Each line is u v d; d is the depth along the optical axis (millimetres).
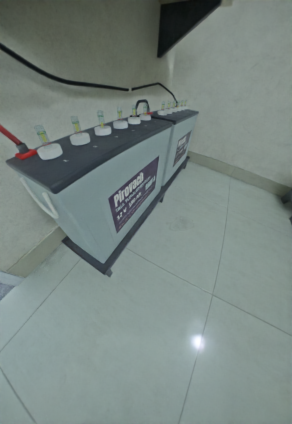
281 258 579
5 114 248
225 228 696
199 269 541
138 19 397
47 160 206
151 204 646
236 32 526
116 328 393
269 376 310
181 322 412
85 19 277
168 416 264
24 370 300
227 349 358
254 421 254
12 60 215
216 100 780
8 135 187
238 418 259
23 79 245
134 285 491
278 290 478
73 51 296
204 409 272
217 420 258
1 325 361
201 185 950
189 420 259
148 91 666
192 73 738
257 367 325
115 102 514
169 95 897
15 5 181
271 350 351
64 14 241
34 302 419
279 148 767
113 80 449
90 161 205
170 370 326
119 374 316
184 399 285
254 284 497
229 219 741
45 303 421
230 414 264
